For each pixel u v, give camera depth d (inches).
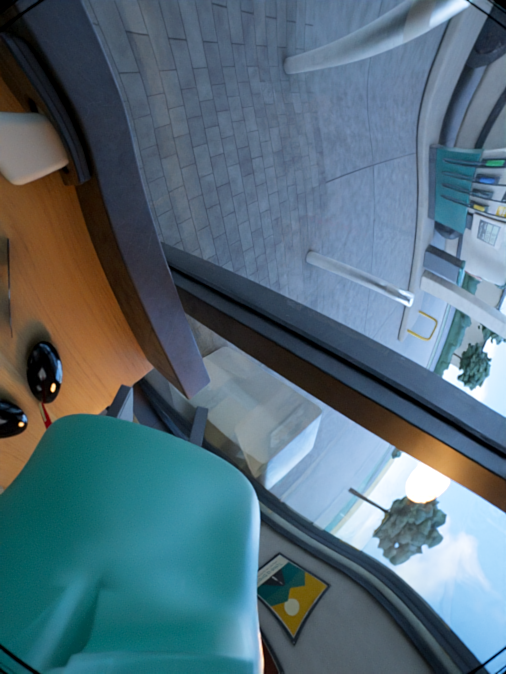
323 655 52.29
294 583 63.07
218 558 2.06
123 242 9.33
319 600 58.25
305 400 73.61
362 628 54.01
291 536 74.77
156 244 10.36
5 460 11.60
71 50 5.36
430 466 8.87
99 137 6.53
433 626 28.73
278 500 46.41
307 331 11.93
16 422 10.67
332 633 54.06
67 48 5.32
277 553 72.37
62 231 10.50
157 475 2.47
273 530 78.69
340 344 11.25
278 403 72.80
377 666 50.93
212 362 83.85
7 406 10.24
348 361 10.46
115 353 15.72
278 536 76.92
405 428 8.91
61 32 5.22
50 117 5.85
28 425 12.20
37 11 5.00
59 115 5.79
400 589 30.91
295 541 73.27
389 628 53.62
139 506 2.11
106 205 8.17
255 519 2.89
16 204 8.23
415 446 8.99
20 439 11.95
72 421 2.77
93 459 2.34
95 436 2.60
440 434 7.99
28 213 8.72
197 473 2.73
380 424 9.84
